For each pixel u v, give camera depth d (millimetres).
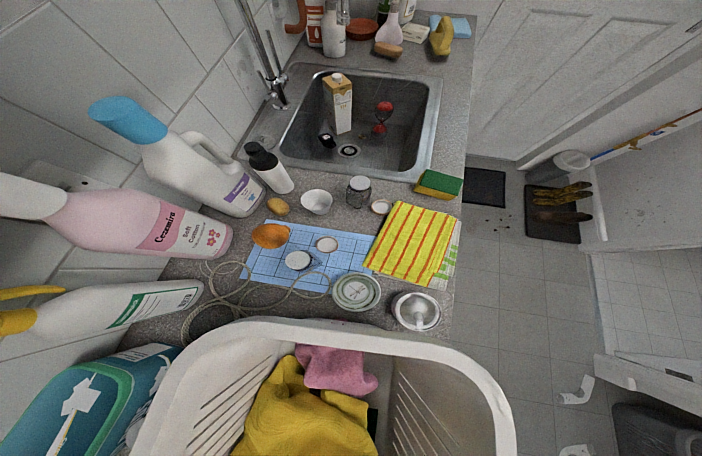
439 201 450
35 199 158
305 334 181
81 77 226
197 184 278
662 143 1075
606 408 1030
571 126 1185
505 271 1271
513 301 1208
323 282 383
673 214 970
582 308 1198
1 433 239
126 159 286
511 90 1041
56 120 217
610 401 1040
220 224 376
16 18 181
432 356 176
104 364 256
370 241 412
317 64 606
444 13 716
